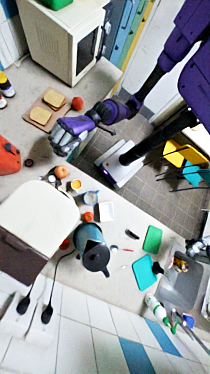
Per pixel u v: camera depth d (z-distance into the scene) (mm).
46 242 256
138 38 1124
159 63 511
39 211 261
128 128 1867
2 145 401
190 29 360
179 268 821
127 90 1719
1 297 330
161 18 972
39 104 602
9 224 241
